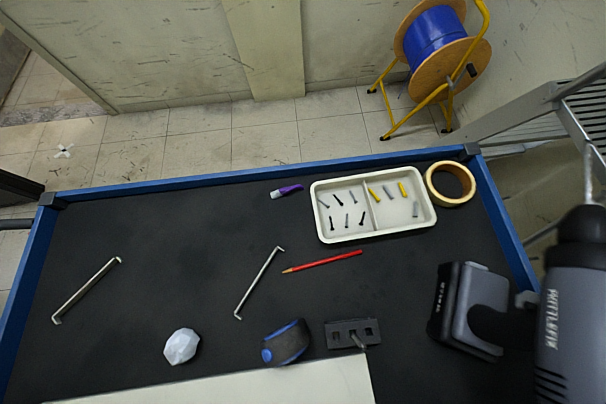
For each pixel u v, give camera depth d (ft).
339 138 4.745
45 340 1.203
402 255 1.280
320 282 1.248
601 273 0.574
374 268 1.262
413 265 1.259
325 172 1.486
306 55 4.429
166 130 5.010
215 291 1.254
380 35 4.223
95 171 4.711
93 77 4.373
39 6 3.291
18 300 1.223
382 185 1.426
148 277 1.296
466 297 1.001
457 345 0.991
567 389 0.525
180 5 3.463
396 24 4.071
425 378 1.076
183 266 1.310
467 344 0.959
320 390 1.050
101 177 4.654
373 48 4.445
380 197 1.398
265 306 1.217
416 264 1.260
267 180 1.483
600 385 0.494
